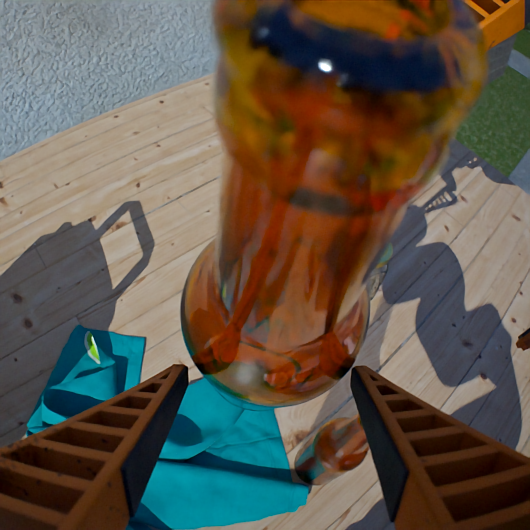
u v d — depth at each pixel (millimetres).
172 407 112
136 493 76
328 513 406
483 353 544
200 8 1125
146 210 738
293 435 480
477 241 703
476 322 583
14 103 952
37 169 815
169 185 782
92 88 1085
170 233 703
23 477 63
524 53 4104
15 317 581
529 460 55
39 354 543
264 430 483
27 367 528
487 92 2979
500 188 815
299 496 408
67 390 475
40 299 606
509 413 470
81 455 74
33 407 488
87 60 1016
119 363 541
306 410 503
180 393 123
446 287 632
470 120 2592
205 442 446
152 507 397
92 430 85
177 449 428
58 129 1096
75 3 882
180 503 405
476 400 493
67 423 87
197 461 454
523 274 647
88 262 658
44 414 432
